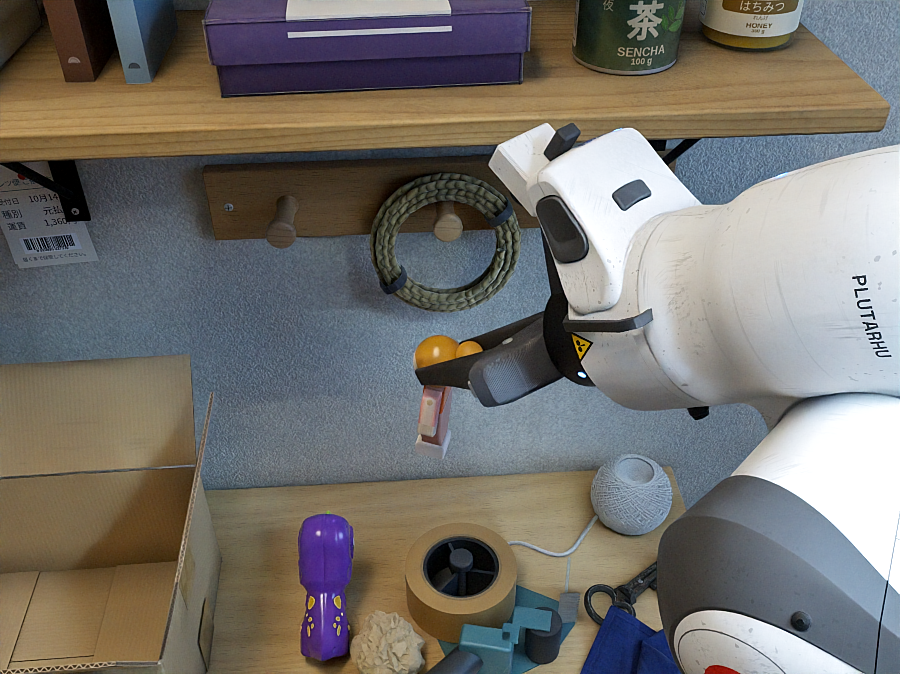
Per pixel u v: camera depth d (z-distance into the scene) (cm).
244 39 54.3
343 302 89.7
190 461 87.0
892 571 28.0
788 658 28.0
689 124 55.5
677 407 40.3
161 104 56.1
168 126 53.6
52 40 65.1
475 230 85.5
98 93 57.5
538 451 104.7
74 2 55.9
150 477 87.5
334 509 101.9
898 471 30.6
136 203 81.3
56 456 86.2
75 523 90.6
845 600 27.2
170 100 56.6
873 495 29.9
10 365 85.9
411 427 101.0
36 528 90.5
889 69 78.1
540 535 98.8
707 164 82.7
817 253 30.0
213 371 94.0
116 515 90.4
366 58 55.8
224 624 90.1
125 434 86.6
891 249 28.2
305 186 79.2
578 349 40.6
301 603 92.0
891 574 28.0
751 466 33.3
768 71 59.8
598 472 98.4
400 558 96.5
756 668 28.8
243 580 94.3
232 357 93.1
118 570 94.6
